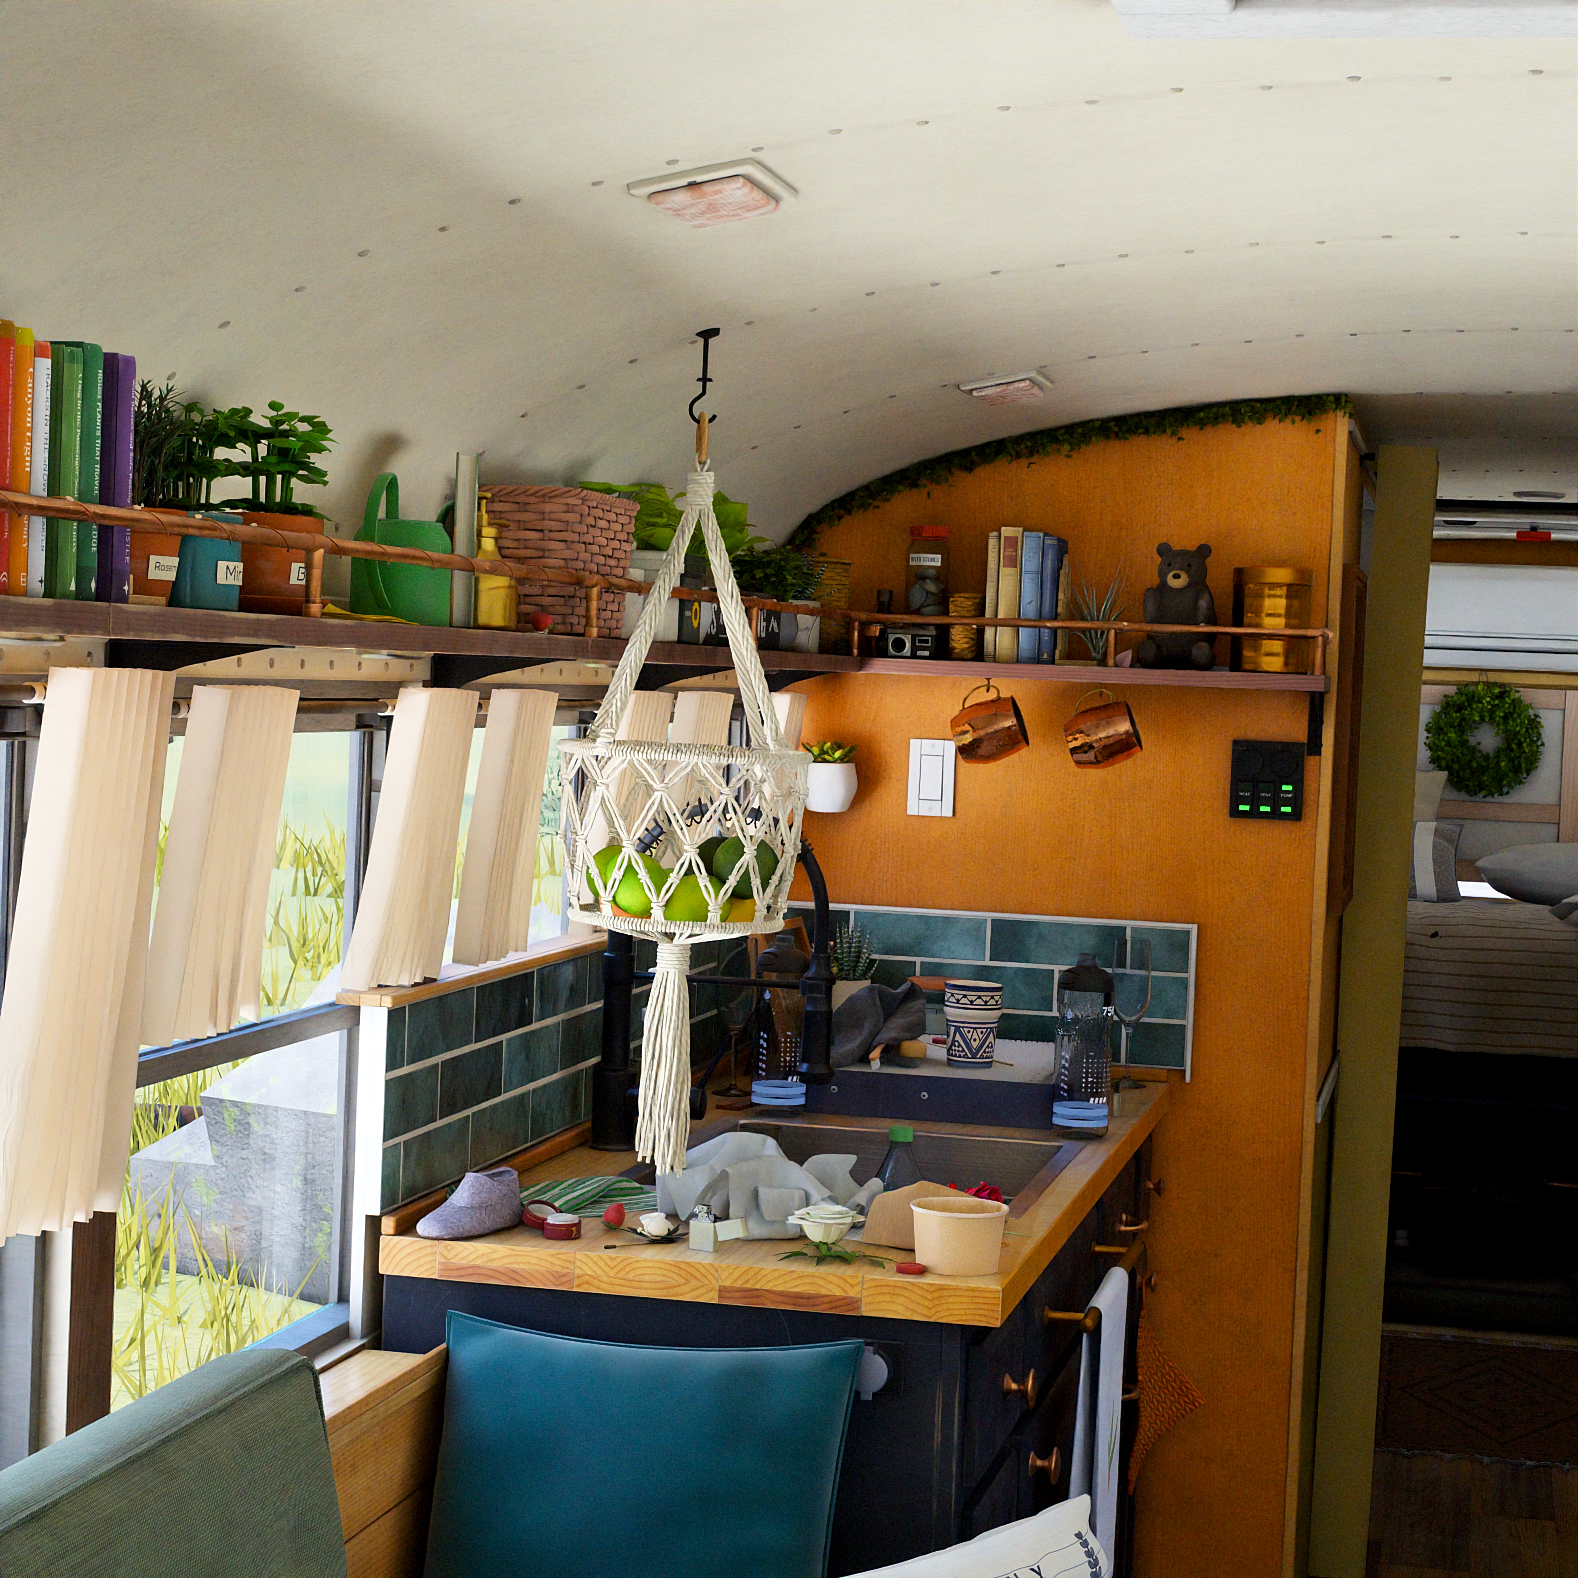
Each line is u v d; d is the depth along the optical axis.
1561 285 3.346
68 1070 2.334
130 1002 2.434
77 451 2.068
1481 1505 5.762
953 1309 2.995
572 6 1.876
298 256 2.357
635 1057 4.050
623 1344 3.039
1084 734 4.479
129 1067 2.438
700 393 3.143
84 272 2.176
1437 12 1.893
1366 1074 5.117
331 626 2.448
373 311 2.597
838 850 4.710
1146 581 4.597
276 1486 2.362
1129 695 4.607
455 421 3.073
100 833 2.340
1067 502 4.620
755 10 1.940
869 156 2.441
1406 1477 5.947
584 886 3.731
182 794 2.528
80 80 1.820
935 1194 3.163
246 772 2.602
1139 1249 3.872
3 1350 2.459
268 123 2.010
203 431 2.374
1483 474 6.153
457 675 3.229
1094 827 4.624
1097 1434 3.480
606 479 3.670
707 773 3.035
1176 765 4.595
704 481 3.135
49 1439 2.459
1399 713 5.090
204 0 1.734
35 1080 2.305
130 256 2.191
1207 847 4.588
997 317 3.412
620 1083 3.721
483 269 2.590
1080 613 4.620
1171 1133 4.611
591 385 3.219
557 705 3.551
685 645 3.533
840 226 2.730
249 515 2.498
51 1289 2.455
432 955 3.166
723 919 3.095
